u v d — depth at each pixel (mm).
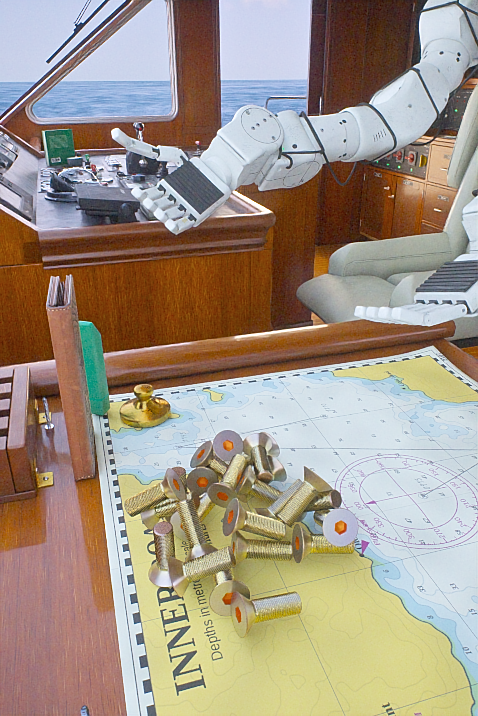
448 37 1058
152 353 787
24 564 485
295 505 479
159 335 1581
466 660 401
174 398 735
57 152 2621
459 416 691
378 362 824
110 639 419
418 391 747
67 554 494
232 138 831
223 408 712
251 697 379
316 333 845
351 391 748
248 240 1537
